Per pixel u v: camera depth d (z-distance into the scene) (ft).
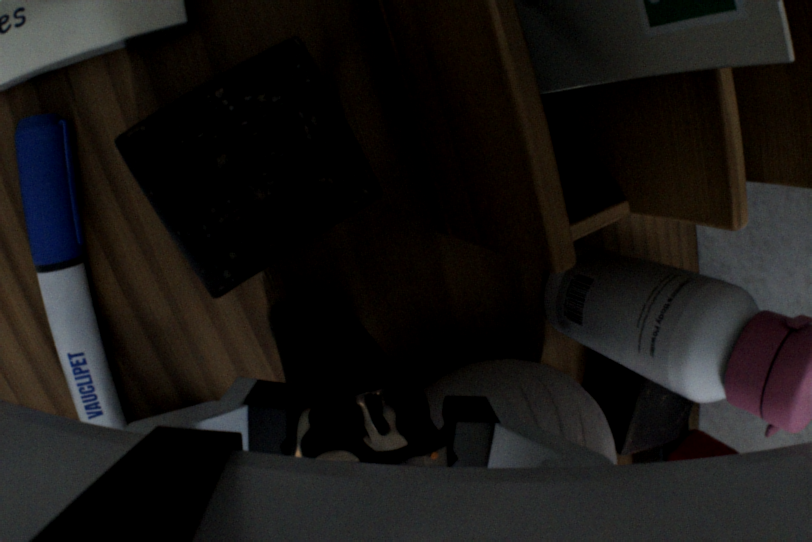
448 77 0.409
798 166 0.371
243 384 0.318
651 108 0.376
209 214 0.377
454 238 0.611
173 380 0.517
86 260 0.453
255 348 0.547
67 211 0.400
